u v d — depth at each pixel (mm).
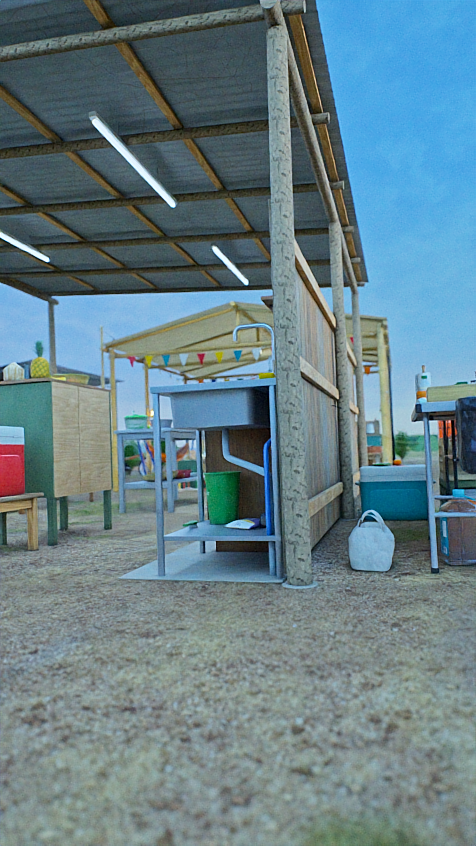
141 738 1177
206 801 955
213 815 918
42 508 6897
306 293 3478
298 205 4941
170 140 3731
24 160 4356
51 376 4454
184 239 5635
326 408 4162
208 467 3383
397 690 1362
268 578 2594
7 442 3539
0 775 1059
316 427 3609
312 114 3469
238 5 2698
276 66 2537
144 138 3751
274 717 1248
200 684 1442
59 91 3456
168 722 1243
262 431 3304
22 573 2954
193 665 1574
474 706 1264
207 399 2783
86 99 3519
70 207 4930
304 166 4267
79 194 4896
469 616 1925
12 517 5930
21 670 1586
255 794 970
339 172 4305
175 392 2777
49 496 3883
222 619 1999
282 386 2486
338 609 2069
